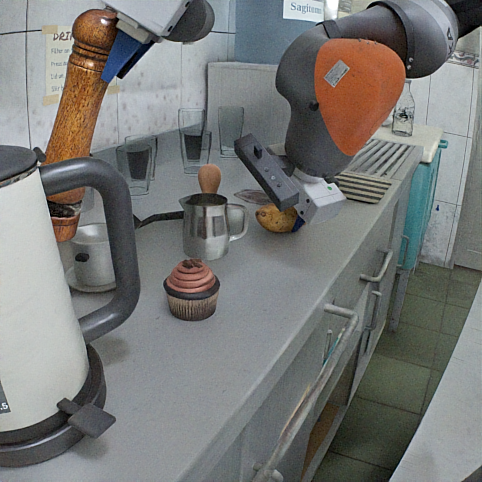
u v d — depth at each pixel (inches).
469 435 21.45
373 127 21.71
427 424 22.63
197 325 20.00
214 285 20.42
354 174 43.85
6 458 11.74
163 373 16.95
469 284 95.34
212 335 19.35
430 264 104.25
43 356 12.32
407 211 68.87
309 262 26.01
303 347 22.78
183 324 20.03
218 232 25.31
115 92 37.67
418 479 19.12
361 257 32.15
